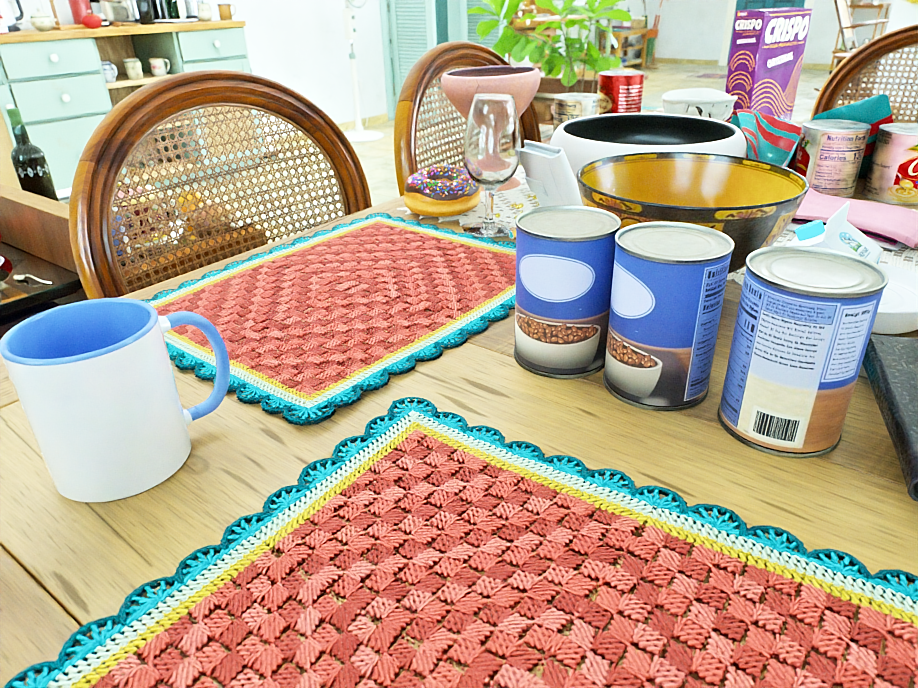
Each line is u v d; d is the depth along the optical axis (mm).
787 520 367
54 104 3361
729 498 384
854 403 466
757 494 386
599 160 682
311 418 453
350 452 423
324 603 321
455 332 568
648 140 1096
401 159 1075
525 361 515
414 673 291
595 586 327
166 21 3812
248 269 711
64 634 312
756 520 368
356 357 533
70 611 326
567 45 4287
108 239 759
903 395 415
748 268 397
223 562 345
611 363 476
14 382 362
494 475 402
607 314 495
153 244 823
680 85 7562
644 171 709
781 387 396
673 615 313
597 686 279
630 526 359
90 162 734
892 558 341
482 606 318
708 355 453
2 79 3157
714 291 426
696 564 337
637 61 9122
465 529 362
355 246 765
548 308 480
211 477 412
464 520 372
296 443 441
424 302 624
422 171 884
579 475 397
